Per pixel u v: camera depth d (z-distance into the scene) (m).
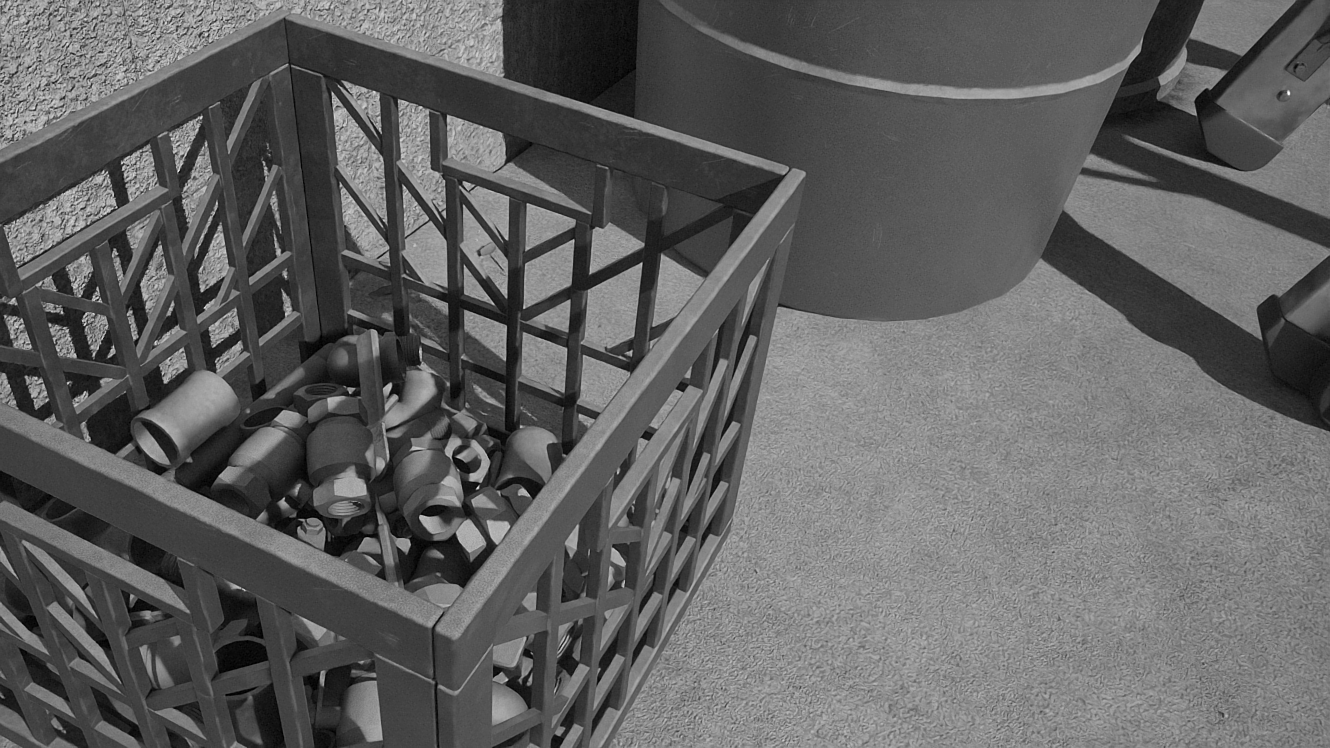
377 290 0.923
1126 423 0.886
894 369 0.911
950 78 0.792
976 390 0.901
